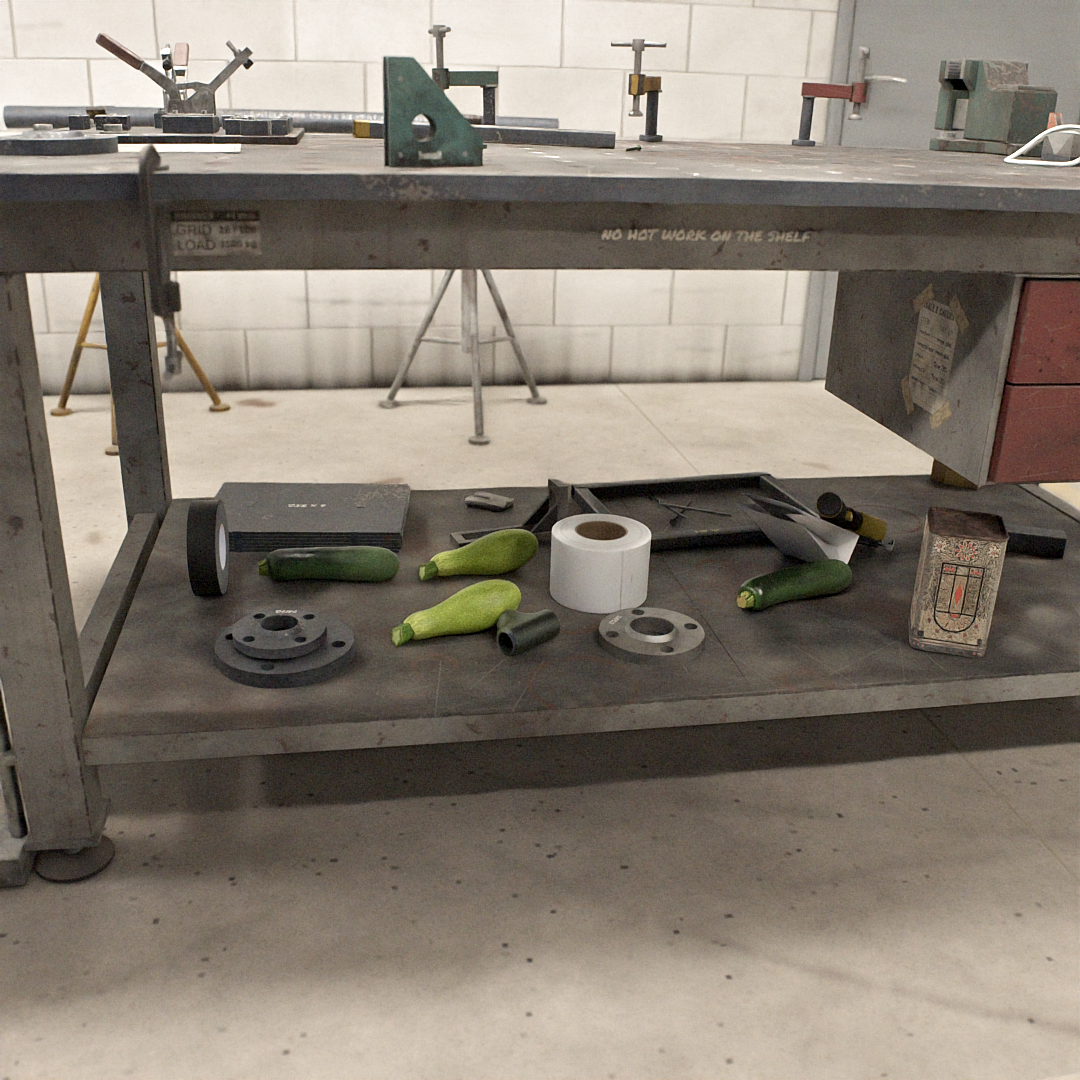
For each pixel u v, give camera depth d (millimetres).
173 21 3162
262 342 3560
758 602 1671
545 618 1567
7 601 1229
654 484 2172
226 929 1303
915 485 2273
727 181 1124
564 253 1195
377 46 3282
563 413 3446
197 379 3570
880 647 1593
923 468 3027
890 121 3625
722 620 1664
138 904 1338
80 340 3181
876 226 1241
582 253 1198
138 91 3218
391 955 1273
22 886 1359
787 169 1312
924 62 3568
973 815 1550
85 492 2684
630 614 1636
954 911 1362
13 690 1271
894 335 1602
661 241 1207
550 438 3194
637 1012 1201
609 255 1203
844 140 3624
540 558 1867
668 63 3439
